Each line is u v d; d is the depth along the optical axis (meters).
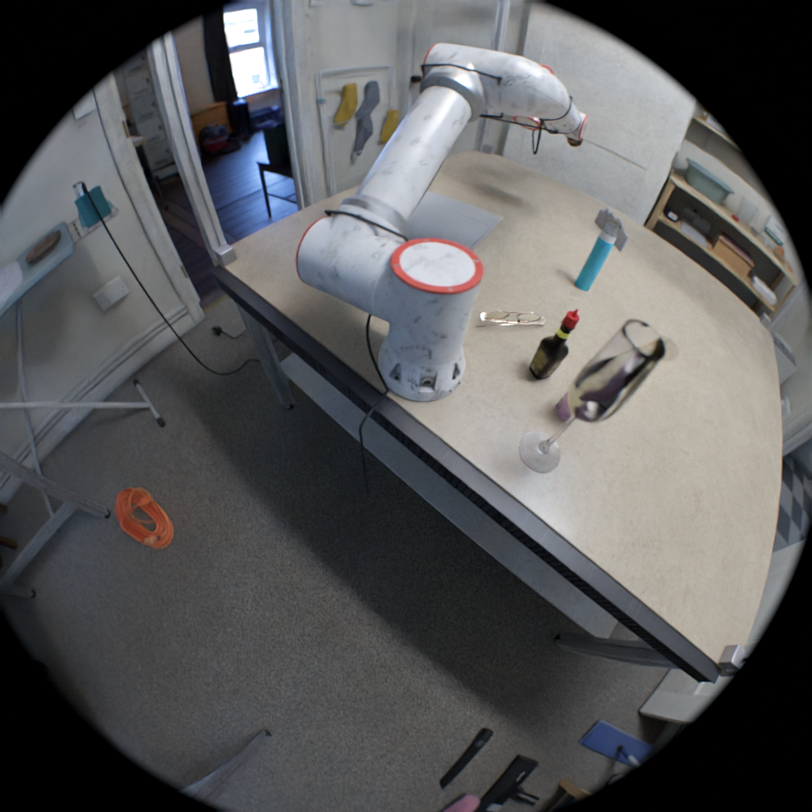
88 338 1.162
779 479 0.460
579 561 0.414
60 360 1.085
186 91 2.775
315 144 1.458
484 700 0.844
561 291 0.703
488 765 0.709
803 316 1.014
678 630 0.341
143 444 1.270
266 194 2.043
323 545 1.110
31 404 0.832
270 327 0.655
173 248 1.376
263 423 1.345
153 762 0.598
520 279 0.715
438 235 0.789
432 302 0.378
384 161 0.414
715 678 0.279
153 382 1.436
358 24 1.010
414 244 0.412
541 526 0.441
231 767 0.484
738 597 0.347
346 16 0.934
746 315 0.769
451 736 0.779
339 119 1.398
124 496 1.123
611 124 0.923
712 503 0.445
